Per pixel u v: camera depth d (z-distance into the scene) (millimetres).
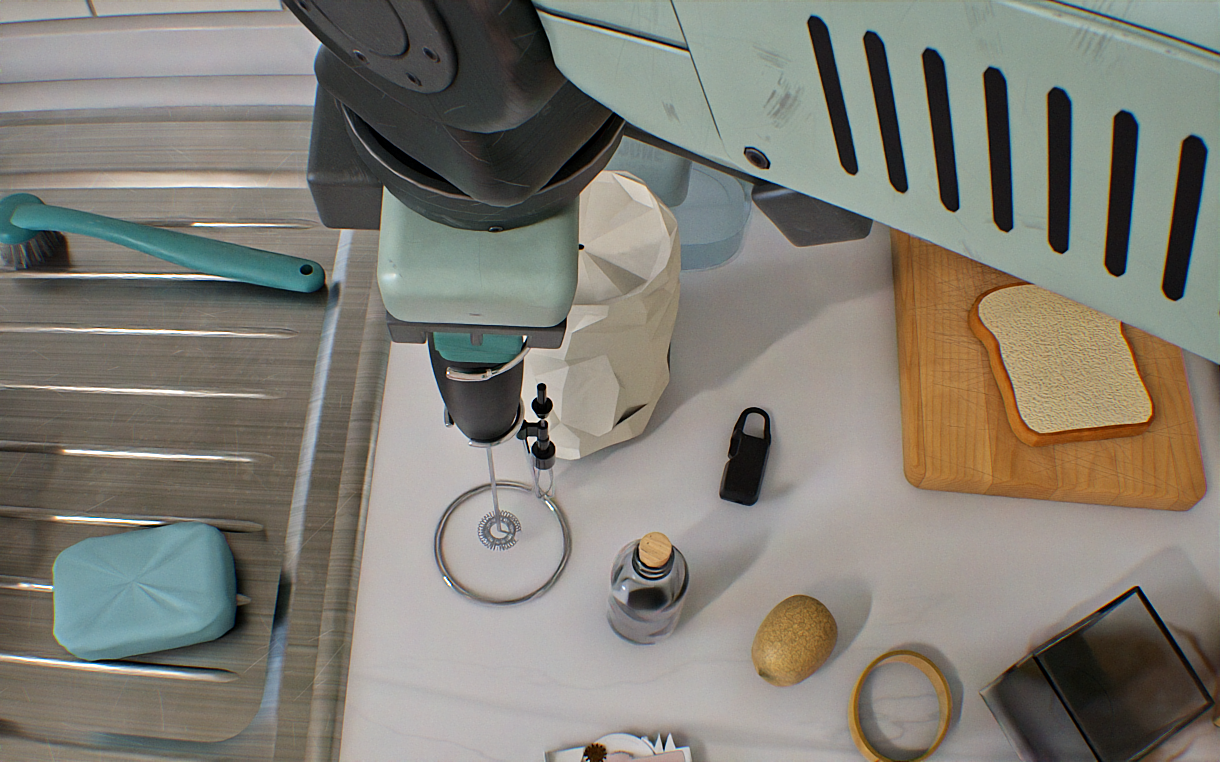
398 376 667
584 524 624
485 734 562
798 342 694
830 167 134
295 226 725
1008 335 665
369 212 293
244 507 623
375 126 226
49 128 758
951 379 662
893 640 598
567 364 540
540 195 241
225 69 785
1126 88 91
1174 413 658
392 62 176
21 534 605
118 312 686
